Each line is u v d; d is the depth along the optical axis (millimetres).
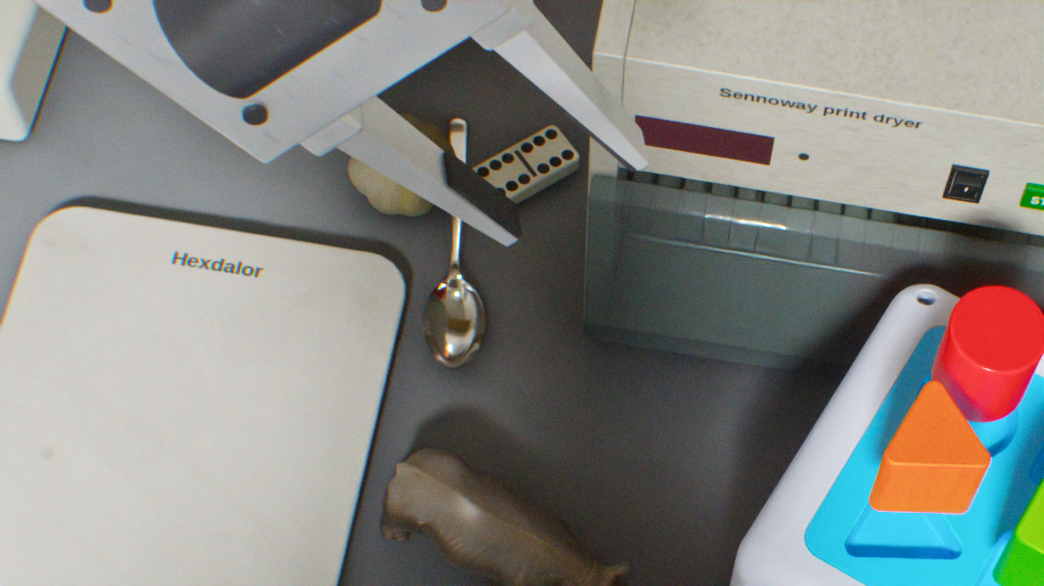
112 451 872
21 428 872
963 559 747
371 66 493
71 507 858
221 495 868
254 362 897
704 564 897
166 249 917
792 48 768
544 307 945
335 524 868
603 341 941
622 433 921
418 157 549
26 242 932
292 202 956
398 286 922
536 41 518
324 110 502
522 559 833
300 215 953
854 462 760
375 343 908
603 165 824
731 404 933
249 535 861
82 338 894
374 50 489
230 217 949
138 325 899
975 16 784
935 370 730
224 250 920
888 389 775
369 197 942
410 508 839
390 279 923
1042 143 774
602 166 825
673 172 822
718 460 920
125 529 857
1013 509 758
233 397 889
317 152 529
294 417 888
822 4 779
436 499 837
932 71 770
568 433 918
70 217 920
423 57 494
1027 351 702
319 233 950
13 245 930
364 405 894
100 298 903
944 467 678
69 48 980
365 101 503
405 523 846
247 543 860
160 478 868
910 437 681
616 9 767
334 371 899
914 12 781
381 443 906
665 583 891
